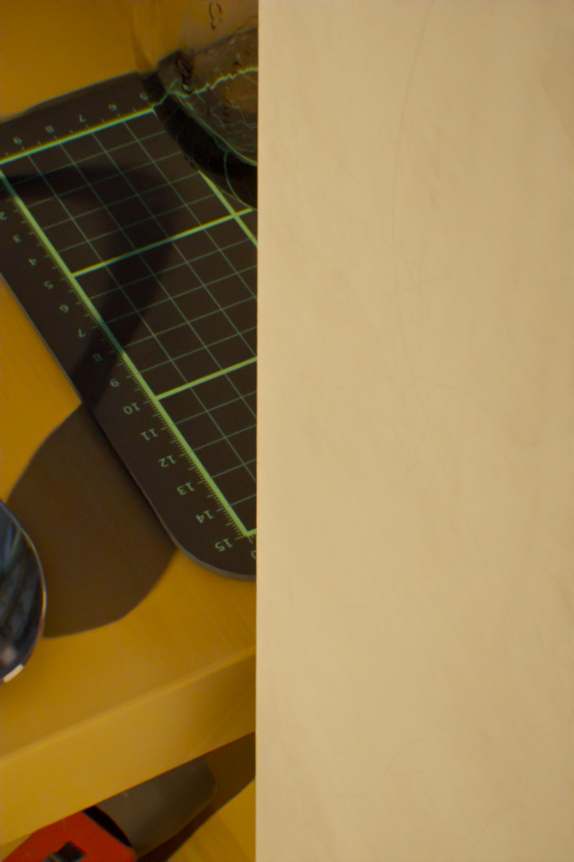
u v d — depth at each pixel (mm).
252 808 980
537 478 322
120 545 544
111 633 526
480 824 398
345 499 398
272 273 388
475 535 350
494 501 339
